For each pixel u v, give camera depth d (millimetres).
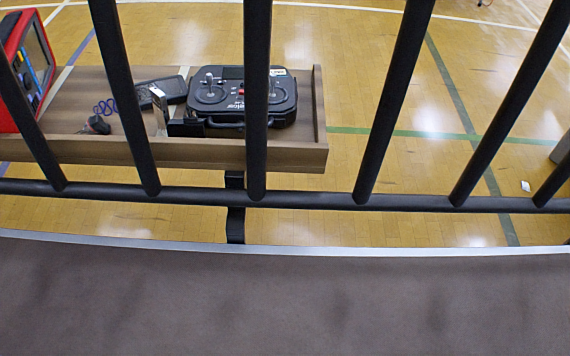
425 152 2050
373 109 2251
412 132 2144
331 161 1961
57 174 593
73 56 2450
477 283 698
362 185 611
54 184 604
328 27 2859
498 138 530
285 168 651
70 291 631
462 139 2139
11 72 446
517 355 605
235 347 597
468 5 3408
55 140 592
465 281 700
